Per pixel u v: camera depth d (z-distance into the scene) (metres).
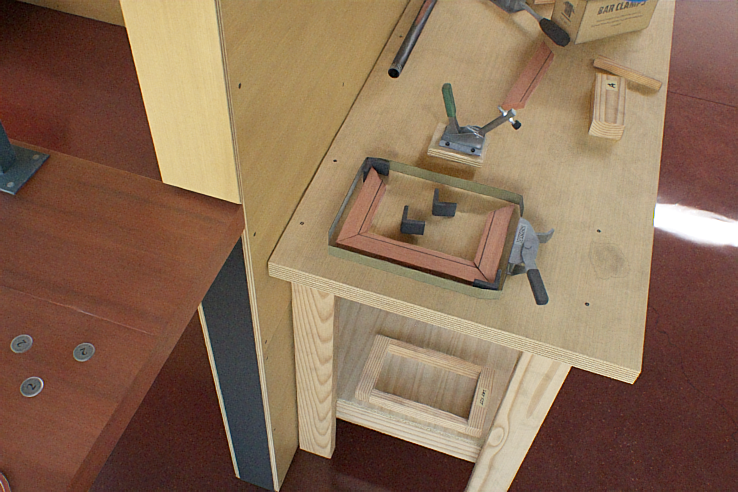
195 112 0.905
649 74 1.595
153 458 1.904
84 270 0.937
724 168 2.748
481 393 1.725
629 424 2.036
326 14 1.155
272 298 1.305
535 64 1.566
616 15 1.638
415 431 1.738
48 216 0.994
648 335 2.235
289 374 1.607
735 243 2.501
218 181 0.990
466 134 1.359
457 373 1.801
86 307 0.901
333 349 1.510
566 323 1.152
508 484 1.701
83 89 2.863
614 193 1.348
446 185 1.340
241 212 1.033
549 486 1.908
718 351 2.209
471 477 1.754
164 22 0.813
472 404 1.705
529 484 1.909
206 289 0.984
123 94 2.855
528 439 1.519
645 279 1.218
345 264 1.208
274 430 1.614
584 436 2.005
